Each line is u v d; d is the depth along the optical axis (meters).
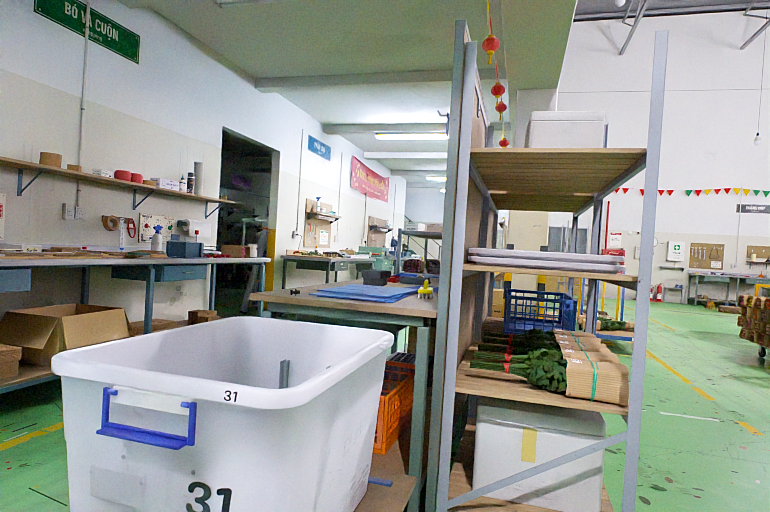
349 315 1.723
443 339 1.581
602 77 14.148
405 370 3.035
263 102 5.936
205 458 0.843
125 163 3.954
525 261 1.717
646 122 13.832
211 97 4.964
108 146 3.783
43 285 3.339
